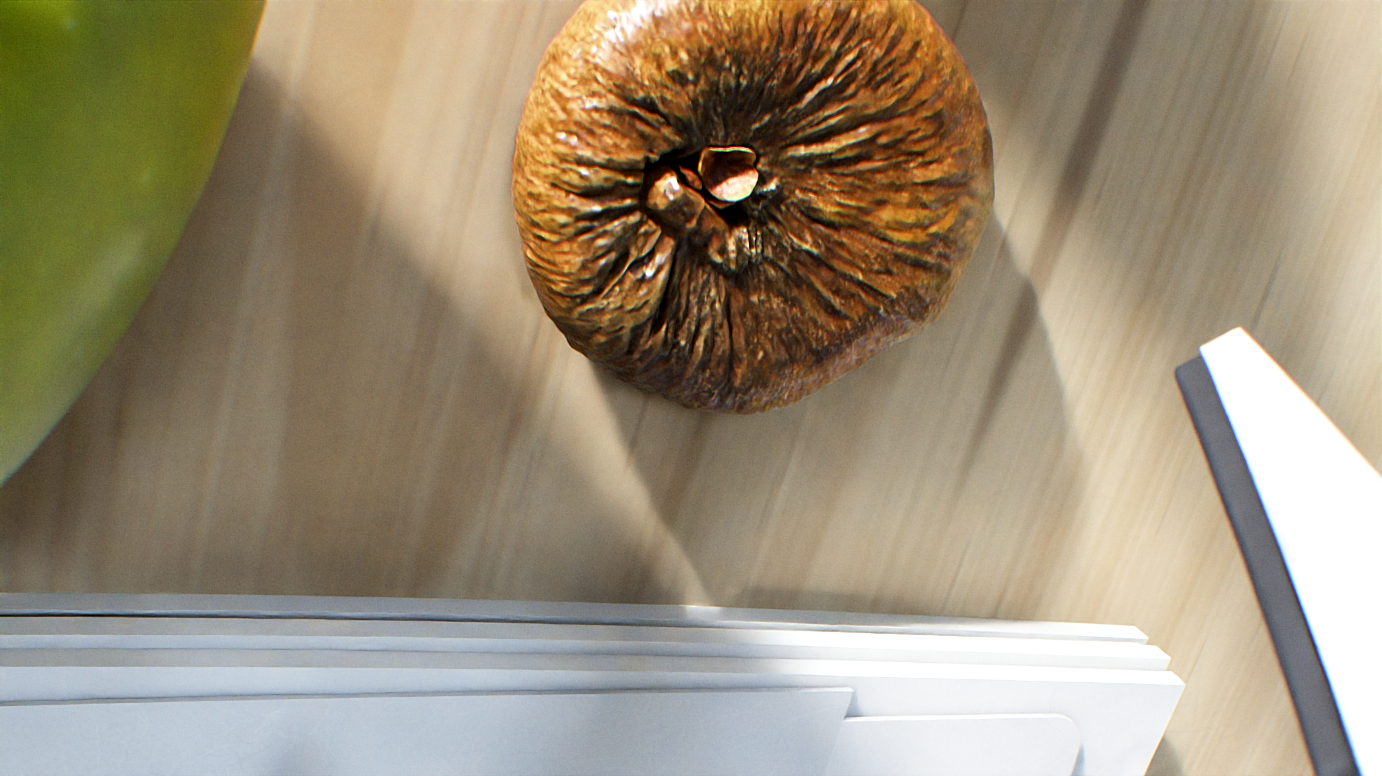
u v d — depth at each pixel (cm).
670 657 18.0
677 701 17.8
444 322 15.6
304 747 15.9
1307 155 19.3
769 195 14.8
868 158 14.9
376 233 14.8
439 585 17.4
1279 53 18.2
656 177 14.3
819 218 15.2
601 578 18.3
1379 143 19.8
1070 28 16.7
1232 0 17.4
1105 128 17.8
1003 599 21.4
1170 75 17.7
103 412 14.5
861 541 19.7
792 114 14.3
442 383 16.0
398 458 16.3
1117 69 17.3
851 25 14.0
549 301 15.0
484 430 16.6
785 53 13.9
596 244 14.3
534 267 14.7
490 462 16.8
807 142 14.6
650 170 14.4
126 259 6.2
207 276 14.2
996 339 18.9
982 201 15.9
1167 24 17.2
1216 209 19.2
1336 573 6.4
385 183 14.5
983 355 18.9
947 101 15.0
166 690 14.9
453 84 14.2
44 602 15.1
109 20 5.4
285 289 14.7
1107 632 22.4
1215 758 25.7
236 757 15.6
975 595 21.1
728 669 18.1
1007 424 19.7
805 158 14.7
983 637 21.1
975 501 20.2
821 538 19.4
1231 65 18.0
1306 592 6.5
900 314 16.2
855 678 19.0
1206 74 17.9
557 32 14.3
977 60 16.5
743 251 15.0
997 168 17.5
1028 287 18.6
